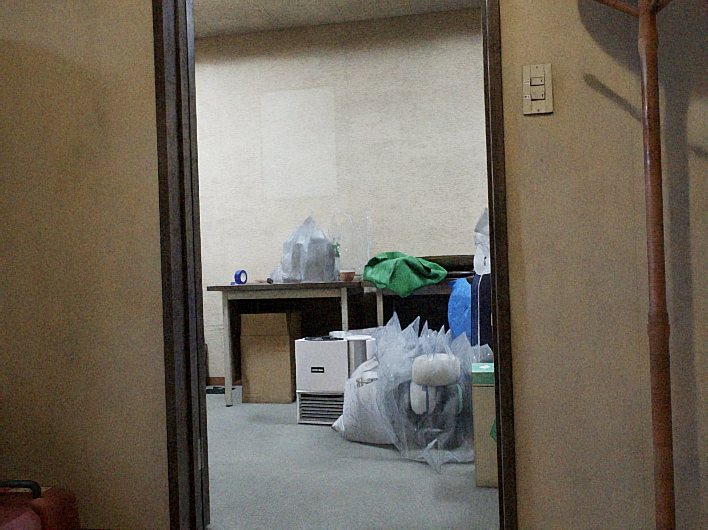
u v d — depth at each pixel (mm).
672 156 1520
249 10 3972
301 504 2107
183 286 1823
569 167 1565
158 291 1772
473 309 2965
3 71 1863
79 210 1818
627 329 1540
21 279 1854
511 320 1592
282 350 3713
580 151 1560
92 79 1809
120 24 1792
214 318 4392
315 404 3182
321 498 2156
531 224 1582
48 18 1834
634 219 1537
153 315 1775
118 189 1794
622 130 1541
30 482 1611
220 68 4378
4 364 1865
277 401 3720
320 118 4246
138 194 1783
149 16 1775
